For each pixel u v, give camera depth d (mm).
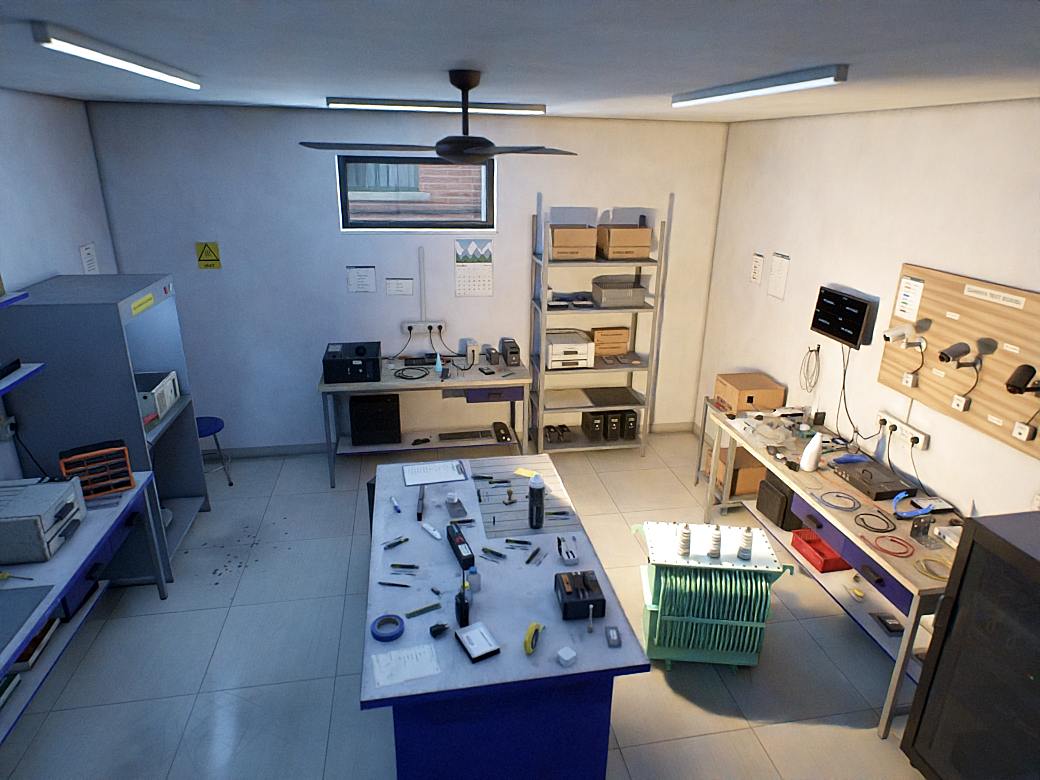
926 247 3149
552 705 2247
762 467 4485
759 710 2916
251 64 2108
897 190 3317
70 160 3935
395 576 2552
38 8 1292
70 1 1220
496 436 5238
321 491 4682
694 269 5338
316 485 4763
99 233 4268
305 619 3411
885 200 3403
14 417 3209
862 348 3625
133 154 4304
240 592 3606
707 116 4321
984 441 2878
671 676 3094
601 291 4883
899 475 3378
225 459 5124
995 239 2780
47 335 3111
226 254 4621
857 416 3690
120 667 3072
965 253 2932
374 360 4497
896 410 3392
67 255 3850
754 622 2922
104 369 3213
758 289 4666
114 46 1777
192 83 2443
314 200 4610
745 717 2879
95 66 2266
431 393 5270
